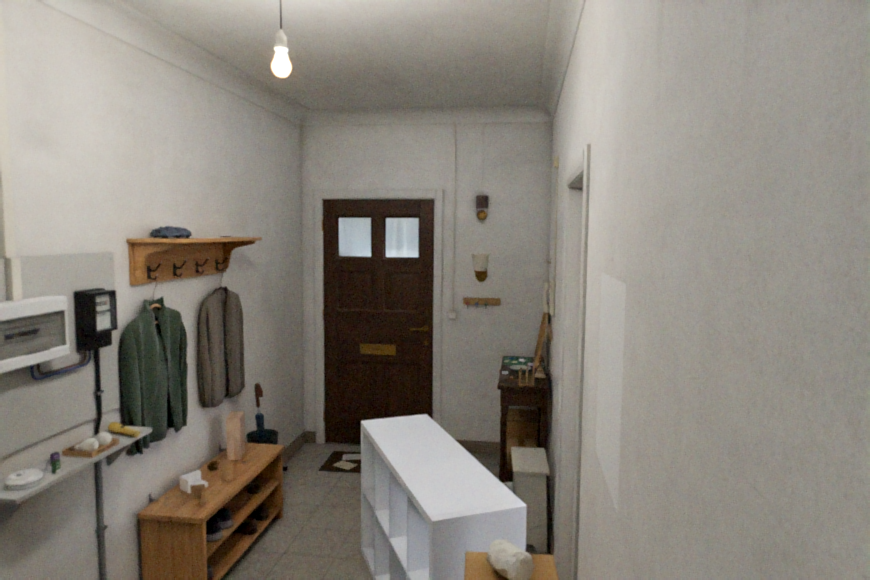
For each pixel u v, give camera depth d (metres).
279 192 4.530
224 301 3.628
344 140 4.894
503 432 3.911
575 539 2.049
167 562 2.895
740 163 0.588
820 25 0.434
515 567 1.639
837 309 0.402
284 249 4.649
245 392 4.041
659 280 0.924
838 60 0.408
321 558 3.349
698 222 0.725
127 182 2.792
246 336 4.037
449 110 4.694
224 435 3.765
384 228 4.922
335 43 3.090
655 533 0.914
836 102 0.409
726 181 0.628
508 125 4.701
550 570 1.739
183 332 3.191
